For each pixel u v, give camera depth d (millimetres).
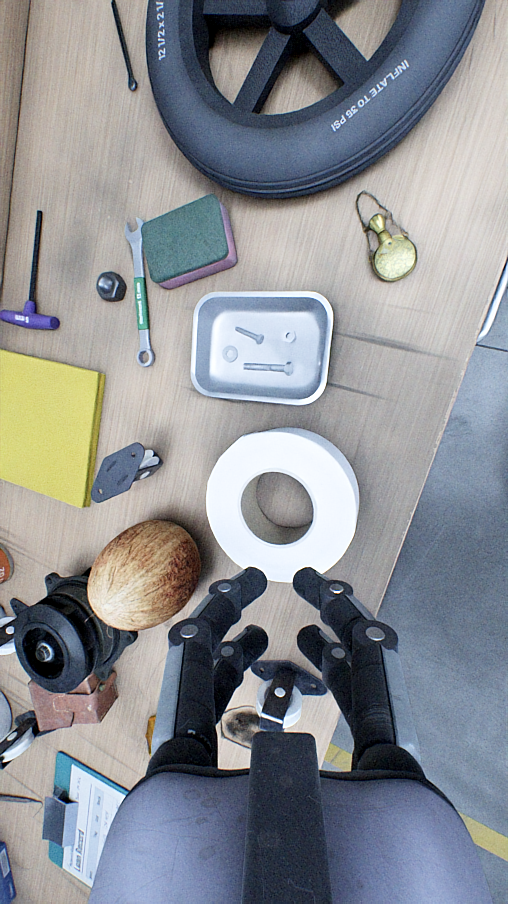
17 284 508
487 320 404
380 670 129
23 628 423
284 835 64
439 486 1102
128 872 80
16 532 567
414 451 370
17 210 493
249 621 454
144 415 467
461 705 1158
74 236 469
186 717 113
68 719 506
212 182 403
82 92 441
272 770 74
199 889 72
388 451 378
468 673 1140
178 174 415
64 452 497
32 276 486
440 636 1153
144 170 427
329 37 321
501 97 314
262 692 413
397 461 376
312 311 380
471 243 333
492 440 1043
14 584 583
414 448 369
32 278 487
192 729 110
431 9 279
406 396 366
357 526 397
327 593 176
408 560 1157
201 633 150
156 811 85
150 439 469
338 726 1302
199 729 111
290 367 386
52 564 551
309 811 67
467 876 78
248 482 374
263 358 406
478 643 1120
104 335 472
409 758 101
